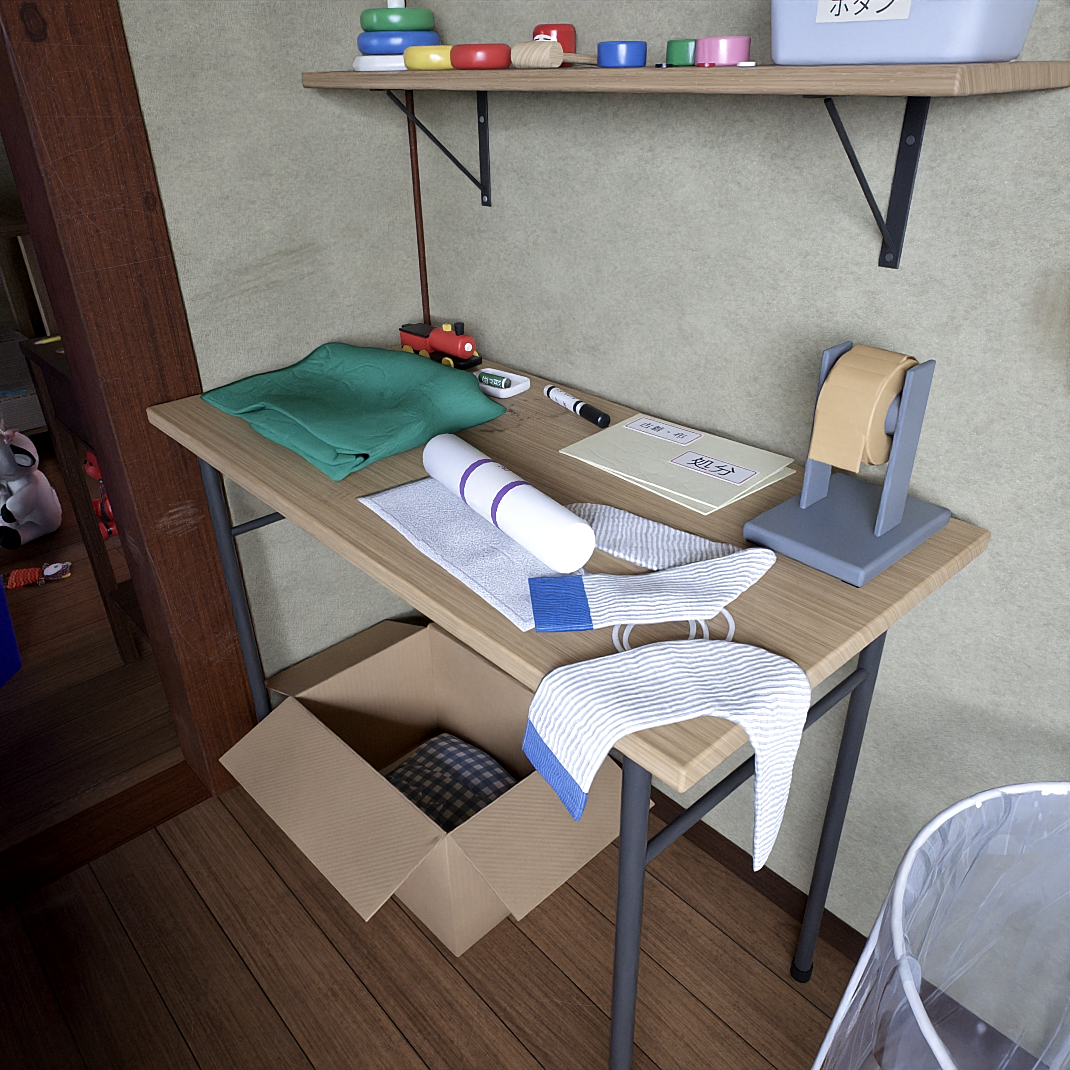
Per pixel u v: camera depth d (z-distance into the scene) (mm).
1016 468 783
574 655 633
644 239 1012
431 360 1094
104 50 965
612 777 1180
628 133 977
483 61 896
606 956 1181
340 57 1155
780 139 844
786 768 640
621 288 1065
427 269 1355
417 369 1060
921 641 919
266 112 1115
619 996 754
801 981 1139
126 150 1015
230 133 1094
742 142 875
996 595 838
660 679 596
